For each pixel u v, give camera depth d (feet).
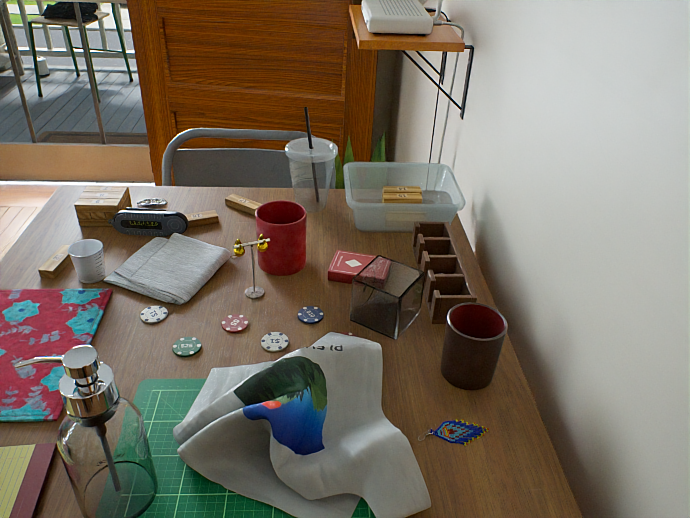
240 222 3.621
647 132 1.919
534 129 2.886
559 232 2.589
